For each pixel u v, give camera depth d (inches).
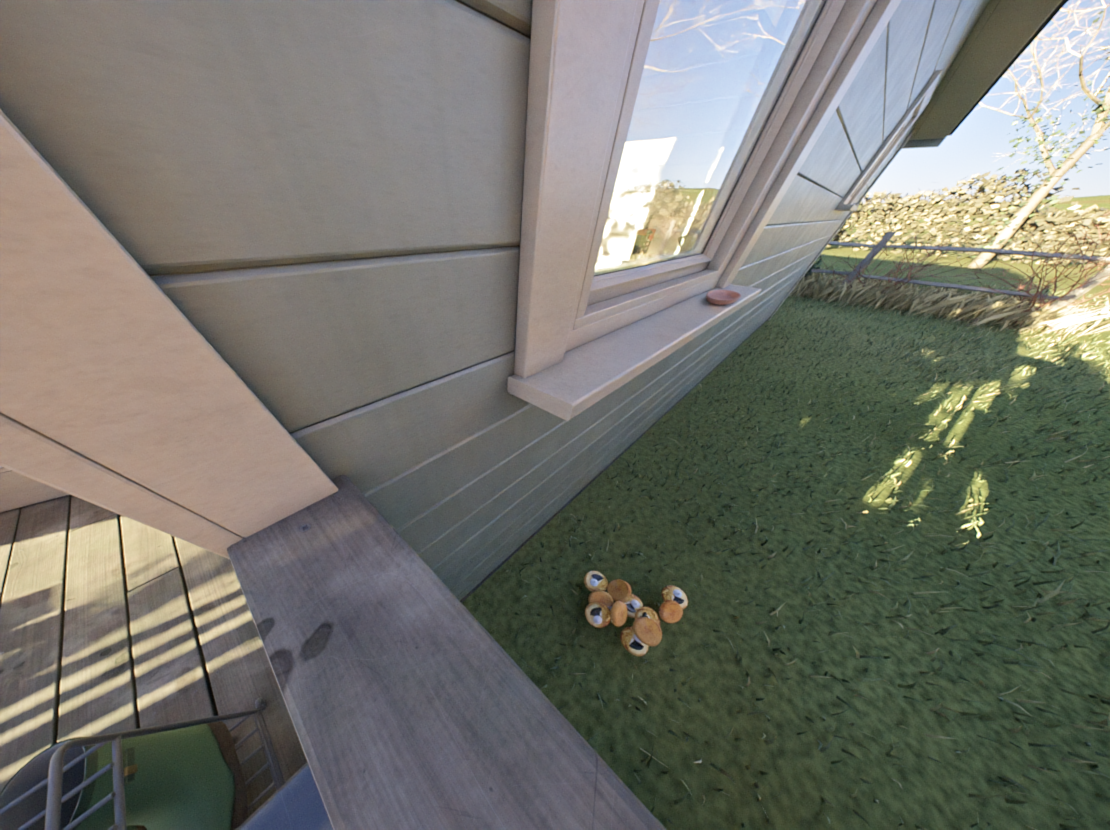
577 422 27.70
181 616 34.84
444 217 8.18
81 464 5.52
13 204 3.72
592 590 37.98
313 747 5.57
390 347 9.42
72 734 27.06
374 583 7.98
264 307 6.63
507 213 9.49
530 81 7.58
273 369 7.48
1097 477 58.86
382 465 12.37
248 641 33.08
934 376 96.81
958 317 155.15
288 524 9.34
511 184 9.00
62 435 5.14
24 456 4.98
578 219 10.80
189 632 33.59
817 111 23.04
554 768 5.44
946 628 36.84
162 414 5.91
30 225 3.87
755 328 120.46
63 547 41.18
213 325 6.22
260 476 8.13
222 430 6.82
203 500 7.44
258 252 6.02
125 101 4.18
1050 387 87.04
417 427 12.50
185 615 34.93
